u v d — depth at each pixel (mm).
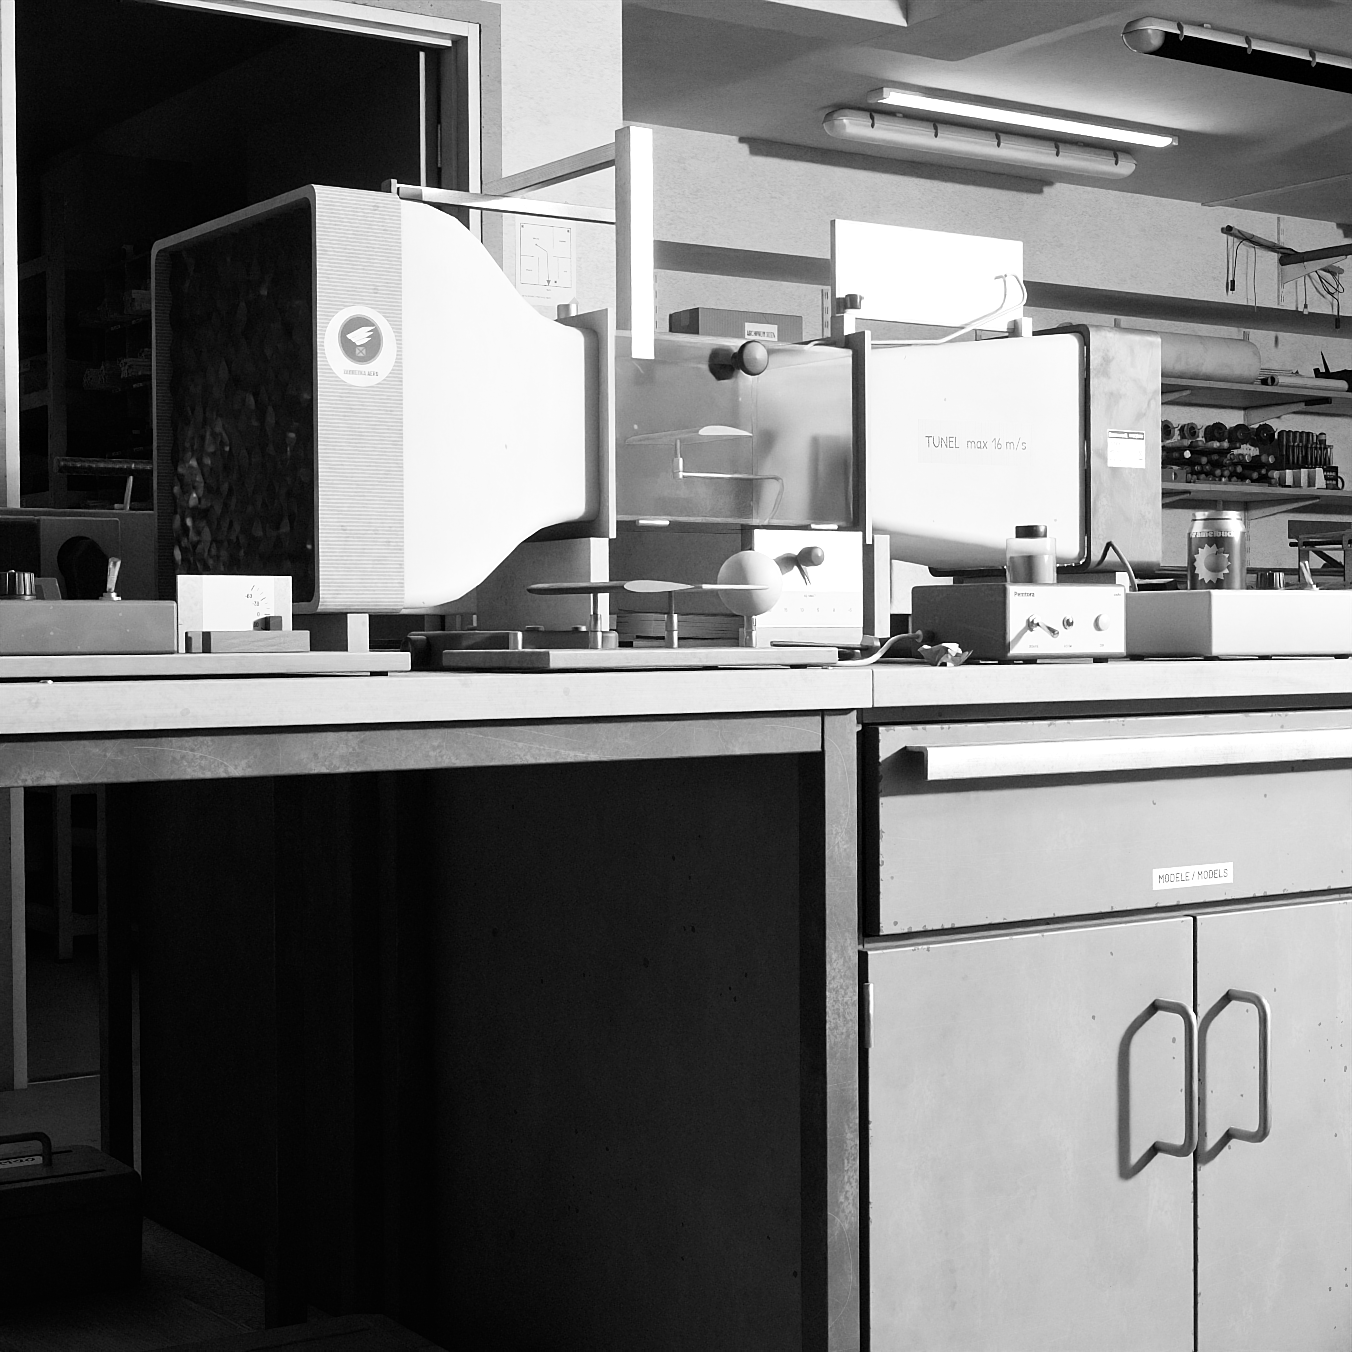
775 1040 1718
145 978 2728
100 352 7096
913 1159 1657
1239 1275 1852
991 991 1698
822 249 7475
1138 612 1964
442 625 5247
